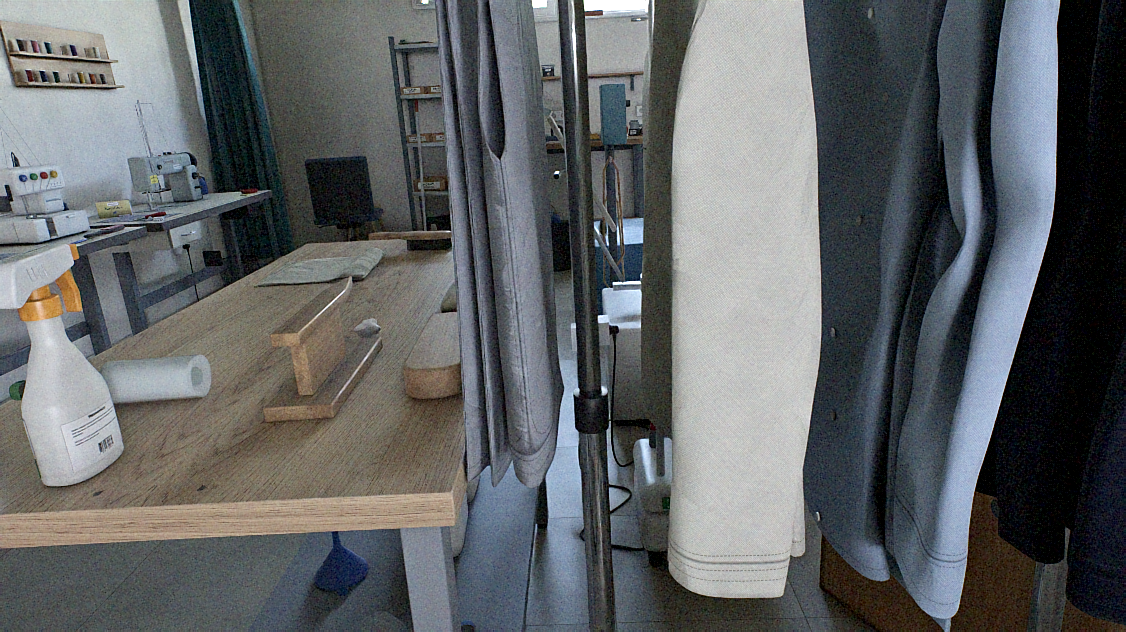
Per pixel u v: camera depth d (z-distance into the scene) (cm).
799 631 165.3
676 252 47.1
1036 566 83.2
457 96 58.2
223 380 95.2
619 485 230.1
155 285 423.5
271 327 117.5
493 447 69.5
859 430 69.2
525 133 58.8
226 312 128.1
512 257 58.2
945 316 52.5
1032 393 63.0
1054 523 63.1
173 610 185.4
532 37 76.0
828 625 166.7
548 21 563.4
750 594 54.3
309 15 565.6
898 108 64.8
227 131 490.8
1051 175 42.8
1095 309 60.3
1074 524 59.1
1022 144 42.8
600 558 81.9
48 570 205.8
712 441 50.3
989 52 45.9
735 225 46.6
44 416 67.4
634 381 263.3
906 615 155.2
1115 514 56.1
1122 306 55.3
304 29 568.8
